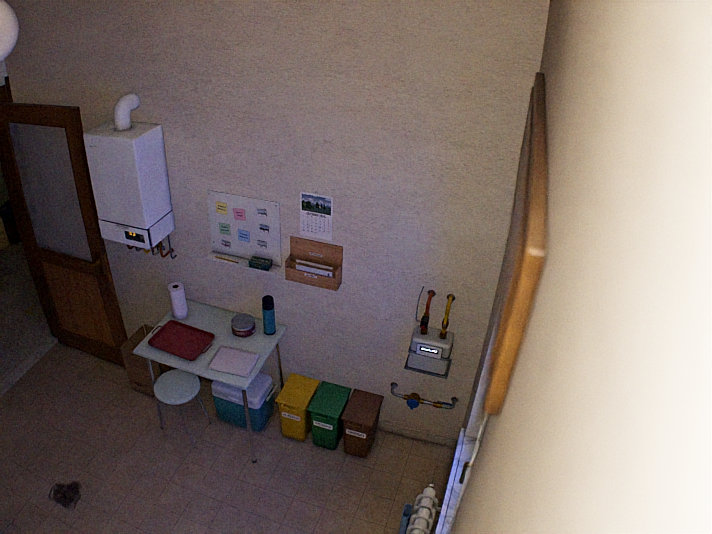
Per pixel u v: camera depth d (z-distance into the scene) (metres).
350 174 2.773
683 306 0.179
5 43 1.416
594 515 0.221
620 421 0.225
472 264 2.826
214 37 2.587
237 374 3.050
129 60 2.803
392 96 2.487
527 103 2.304
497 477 0.661
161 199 3.123
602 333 0.302
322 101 2.607
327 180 2.833
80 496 3.038
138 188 2.901
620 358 0.251
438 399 3.409
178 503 3.100
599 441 0.250
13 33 1.435
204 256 3.391
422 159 2.609
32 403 3.638
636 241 0.265
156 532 2.907
